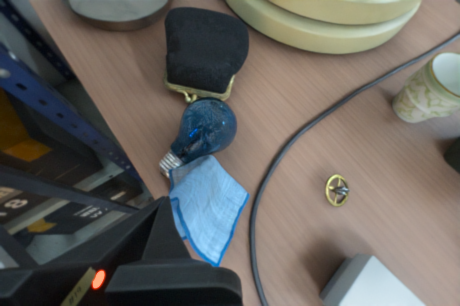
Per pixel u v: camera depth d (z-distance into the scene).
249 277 0.207
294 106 0.282
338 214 0.237
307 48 0.304
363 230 0.234
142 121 0.253
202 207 0.167
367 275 0.181
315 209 0.237
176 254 0.071
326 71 0.310
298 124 0.273
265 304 0.195
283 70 0.302
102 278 0.069
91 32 0.291
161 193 0.226
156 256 0.070
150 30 0.303
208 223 0.191
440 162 0.275
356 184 0.252
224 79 0.256
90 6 0.303
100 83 0.265
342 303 0.171
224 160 0.246
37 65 0.646
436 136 0.288
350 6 0.251
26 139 0.400
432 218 0.247
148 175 0.231
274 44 0.318
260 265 0.211
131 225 0.089
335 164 0.259
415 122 0.290
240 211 0.223
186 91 0.258
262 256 0.214
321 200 0.241
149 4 0.316
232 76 0.261
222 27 0.255
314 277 0.212
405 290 0.180
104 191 0.769
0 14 0.514
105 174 0.627
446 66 0.263
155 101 0.264
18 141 0.397
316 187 0.246
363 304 0.173
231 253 0.212
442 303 0.216
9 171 0.347
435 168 0.271
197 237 0.172
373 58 0.329
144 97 0.264
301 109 0.282
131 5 0.312
